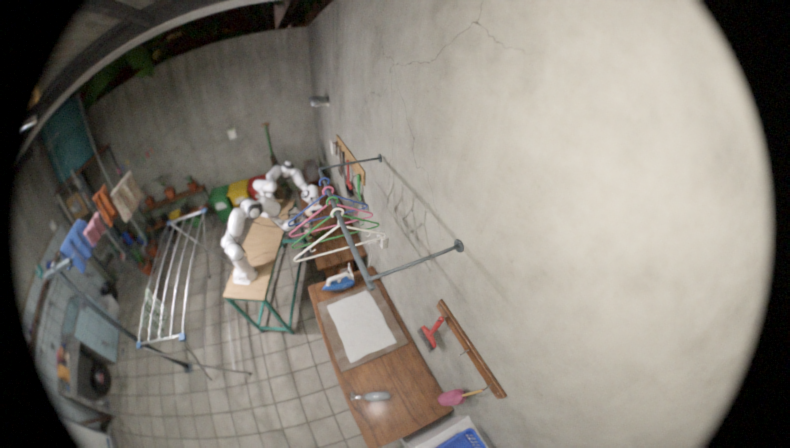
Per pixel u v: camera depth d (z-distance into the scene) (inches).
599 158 9.53
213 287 85.27
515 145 15.40
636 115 6.33
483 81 15.81
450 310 31.93
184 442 31.66
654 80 4.34
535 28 9.48
